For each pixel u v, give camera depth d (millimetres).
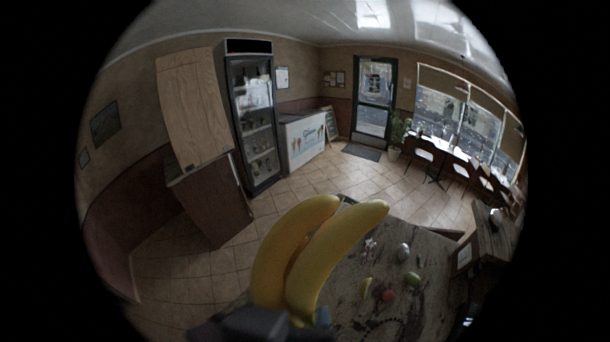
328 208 152
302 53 2319
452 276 202
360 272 341
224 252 1250
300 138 2196
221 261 1159
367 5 636
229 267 1116
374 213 135
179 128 724
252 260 1206
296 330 60
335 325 218
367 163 2575
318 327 68
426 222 1348
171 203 1414
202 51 651
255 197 1958
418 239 386
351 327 205
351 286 309
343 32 1585
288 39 1912
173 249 1149
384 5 531
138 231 959
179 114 698
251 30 1336
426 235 389
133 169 866
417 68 1664
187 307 640
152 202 1160
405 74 1846
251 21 1069
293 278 113
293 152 2176
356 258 382
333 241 124
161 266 905
